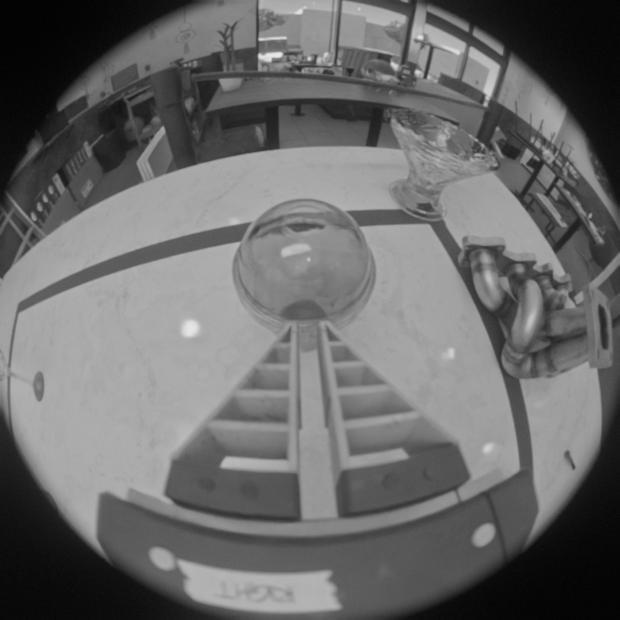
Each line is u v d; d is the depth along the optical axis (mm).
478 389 237
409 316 279
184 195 374
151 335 254
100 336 246
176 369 238
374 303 285
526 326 193
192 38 1208
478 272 260
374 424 60
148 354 242
